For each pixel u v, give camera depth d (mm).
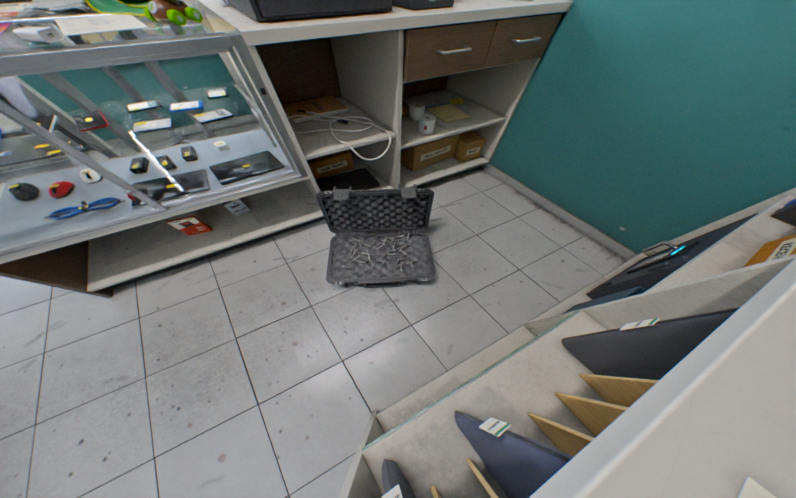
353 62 1000
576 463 152
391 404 840
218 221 1222
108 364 904
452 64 862
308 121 1104
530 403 502
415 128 1226
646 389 398
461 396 508
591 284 1029
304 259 1206
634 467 138
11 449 754
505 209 1446
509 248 1266
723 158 794
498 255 1237
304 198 1336
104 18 598
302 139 1008
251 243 1262
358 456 444
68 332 973
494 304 1073
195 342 956
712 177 837
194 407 827
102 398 839
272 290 1099
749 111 705
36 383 864
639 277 779
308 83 1154
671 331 363
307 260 1202
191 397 844
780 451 144
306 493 704
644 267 870
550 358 556
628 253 1203
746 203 808
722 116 749
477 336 986
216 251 1194
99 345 945
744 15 631
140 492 700
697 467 139
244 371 896
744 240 603
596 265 1207
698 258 567
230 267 1171
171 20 550
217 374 889
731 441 146
